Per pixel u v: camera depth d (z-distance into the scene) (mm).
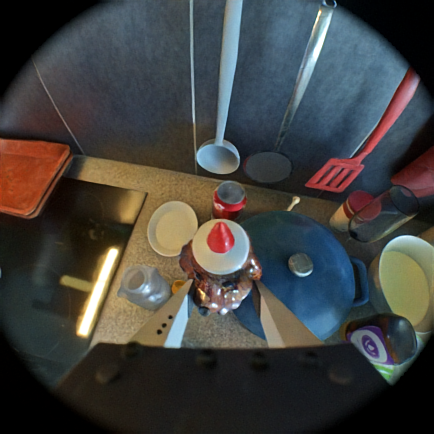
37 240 425
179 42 269
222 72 249
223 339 369
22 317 350
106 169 529
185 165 504
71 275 397
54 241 427
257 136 391
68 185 494
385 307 330
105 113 403
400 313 357
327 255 332
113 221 457
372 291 365
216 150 405
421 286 383
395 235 487
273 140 392
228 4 186
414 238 381
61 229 440
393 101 228
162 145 458
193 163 492
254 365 57
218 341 367
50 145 483
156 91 344
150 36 266
